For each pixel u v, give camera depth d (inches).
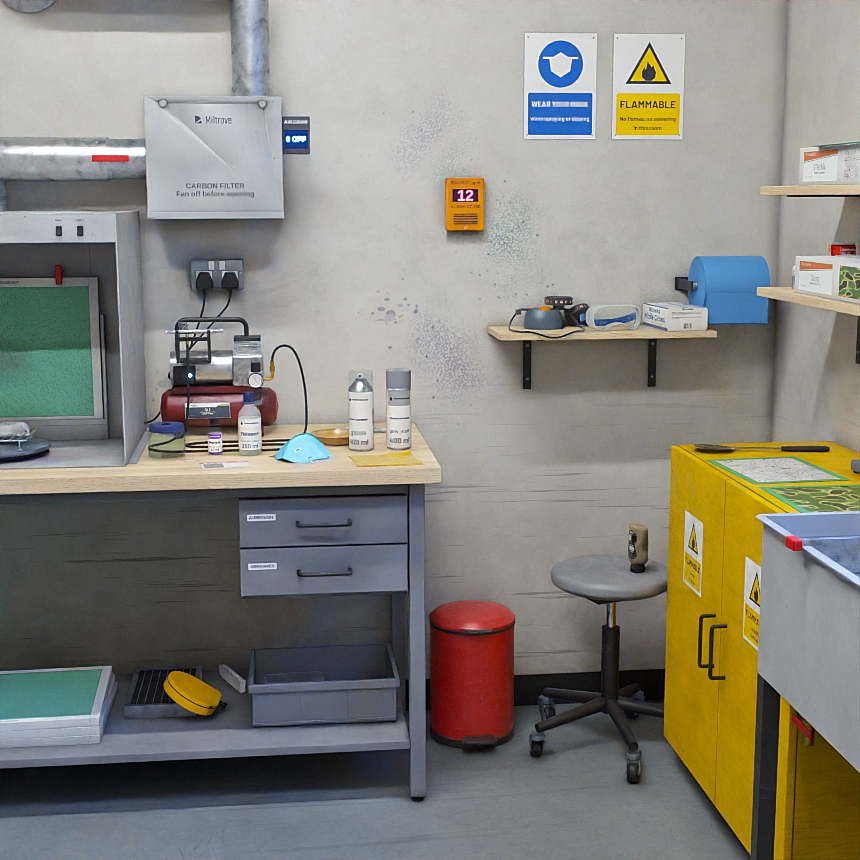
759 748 106.11
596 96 154.23
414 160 153.05
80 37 146.85
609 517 162.68
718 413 162.09
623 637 165.41
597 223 156.65
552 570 150.82
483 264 155.92
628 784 143.05
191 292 152.67
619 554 163.59
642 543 147.26
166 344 153.31
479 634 150.03
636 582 145.03
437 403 157.98
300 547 133.25
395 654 159.18
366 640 161.74
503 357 157.98
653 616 165.40
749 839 121.00
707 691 132.15
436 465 132.06
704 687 133.07
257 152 142.22
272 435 148.97
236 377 147.55
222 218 142.64
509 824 134.00
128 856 127.69
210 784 143.32
